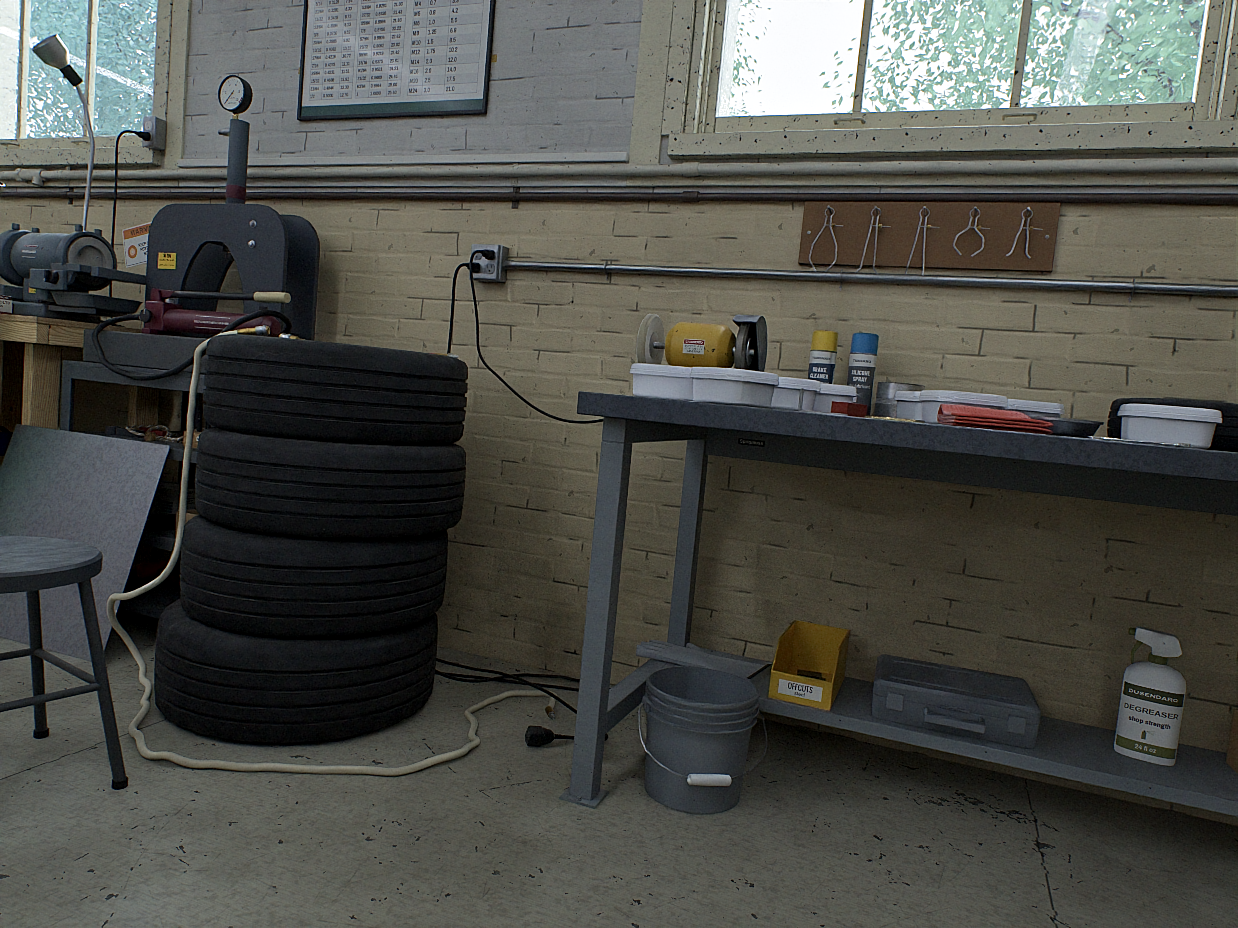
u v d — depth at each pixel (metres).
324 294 2.795
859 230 2.160
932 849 1.692
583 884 1.459
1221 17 1.918
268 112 2.849
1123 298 1.969
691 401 1.647
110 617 2.103
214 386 1.935
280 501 1.843
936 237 2.095
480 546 2.619
